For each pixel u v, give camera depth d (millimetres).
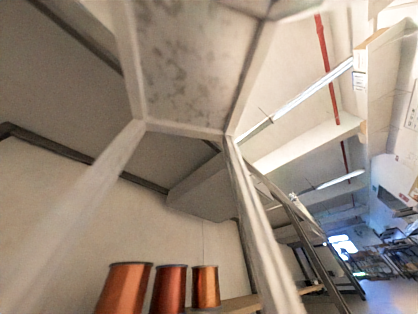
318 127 3123
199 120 482
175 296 493
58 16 327
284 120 3029
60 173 643
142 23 298
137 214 803
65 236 174
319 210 7318
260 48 315
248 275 1172
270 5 267
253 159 3938
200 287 591
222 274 1023
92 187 228
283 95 2615
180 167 830
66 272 498
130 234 718
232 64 364
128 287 400
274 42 2023
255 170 897
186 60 352
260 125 2338
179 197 773
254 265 221
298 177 4786
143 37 315
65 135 617
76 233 195
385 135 2287
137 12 286
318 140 2972
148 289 647
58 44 393
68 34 380
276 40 2007
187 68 365
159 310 460
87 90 487
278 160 3459
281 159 3409
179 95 415
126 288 397
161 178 901
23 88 470
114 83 475
